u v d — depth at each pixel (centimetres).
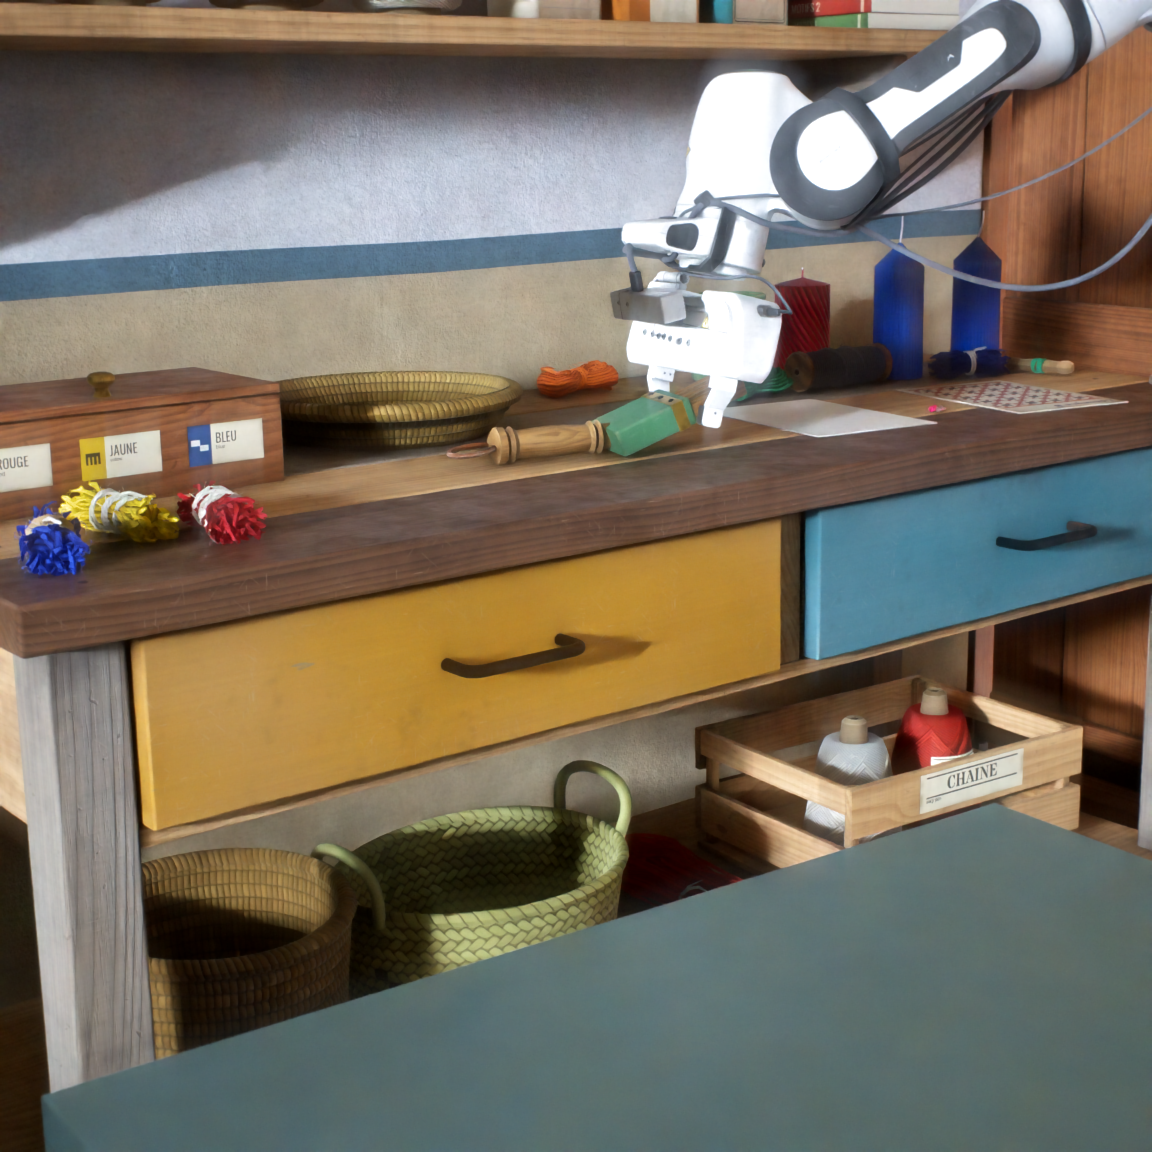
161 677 128.7
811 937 89.6
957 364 219.6
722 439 179.7
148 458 153.6
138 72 183.3
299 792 137.3
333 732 138.3
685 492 154.0
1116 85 243.0
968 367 220.2
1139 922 90.7
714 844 220.2
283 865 167.0
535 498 152.2
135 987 133.2
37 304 181.0
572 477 161.2
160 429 153.9
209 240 191.0
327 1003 154.5
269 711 134.6
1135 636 253.0
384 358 206.4
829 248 246.4
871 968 86.2
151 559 132.5
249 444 159.2
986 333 227.3
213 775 132.6
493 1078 76.7
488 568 142.4
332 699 137.8
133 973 132.9
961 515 178.8
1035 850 99.9
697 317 170.9
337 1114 74.1
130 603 124.3
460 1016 82.2
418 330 208.6
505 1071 77.3
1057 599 193.7
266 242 195.1
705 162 168.3
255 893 168.6
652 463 167.4
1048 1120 72.8
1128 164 243.1
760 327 164.5
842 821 209.3
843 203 159.4
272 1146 71.8
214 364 193.7
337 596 134.4
